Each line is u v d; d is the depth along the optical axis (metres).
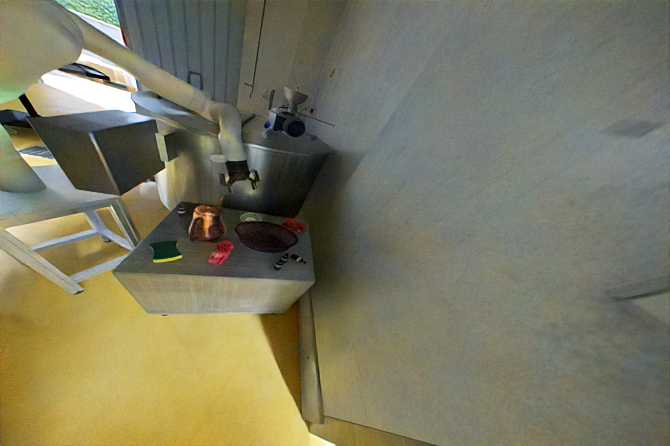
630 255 0.218
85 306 0.849
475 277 0.356
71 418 0.607
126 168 0.574
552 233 0.279
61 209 0.614
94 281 0.940
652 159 0.220
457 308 0.371
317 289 1.038
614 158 0.245
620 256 0.224
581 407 0.222
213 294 0.717
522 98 0.358
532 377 0.262
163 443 0.623
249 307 0.889
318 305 0.974
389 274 0.564
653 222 0.210
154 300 0.707
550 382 0.247
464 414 0.320
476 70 0.465
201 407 0.713
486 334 0.320
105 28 5.143
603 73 0.272
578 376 0.229
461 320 0.360
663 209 0.207
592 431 0.213
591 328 0.229
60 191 0.657
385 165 0.729
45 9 0.306
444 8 0.638
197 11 2.373
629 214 0.225
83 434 0.591
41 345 0.714
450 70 0.543
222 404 0.736
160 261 0.581
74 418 0.609
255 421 0.727
